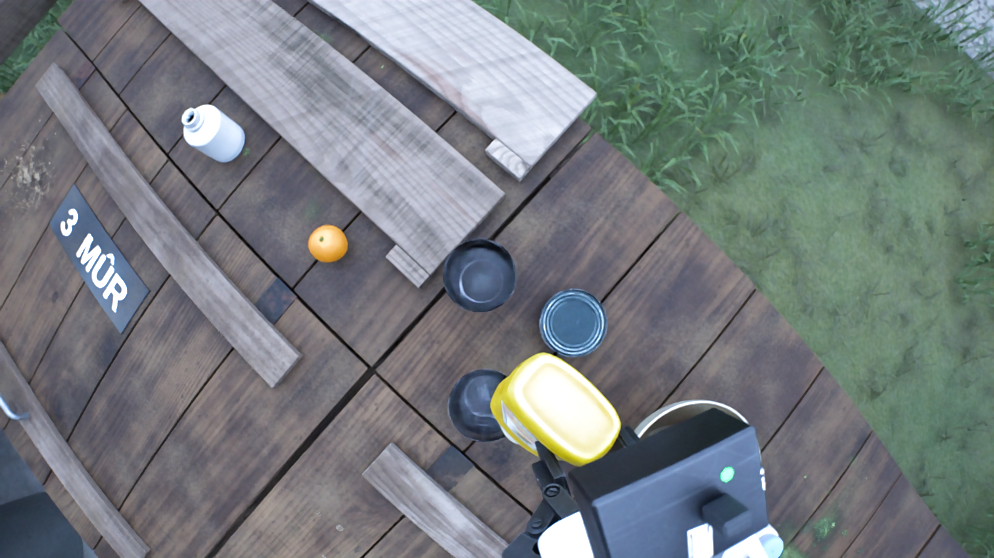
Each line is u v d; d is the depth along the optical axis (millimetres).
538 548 288
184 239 734
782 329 739
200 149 684
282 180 755
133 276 750
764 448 736
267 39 740
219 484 741
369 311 747
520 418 322
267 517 740
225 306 730
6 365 733
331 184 754
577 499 201
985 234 1568
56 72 750
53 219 756
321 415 743
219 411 745
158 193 757
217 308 730
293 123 734
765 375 738
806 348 738
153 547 739
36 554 1393
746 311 741
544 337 712
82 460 745
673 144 1558
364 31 738
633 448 204
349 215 752
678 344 740
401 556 735
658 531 180
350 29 750
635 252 745
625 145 1535
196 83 762
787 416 741
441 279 747
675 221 745
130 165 741
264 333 728
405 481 719
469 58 734
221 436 743
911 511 725
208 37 742
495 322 744
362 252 749
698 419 207
